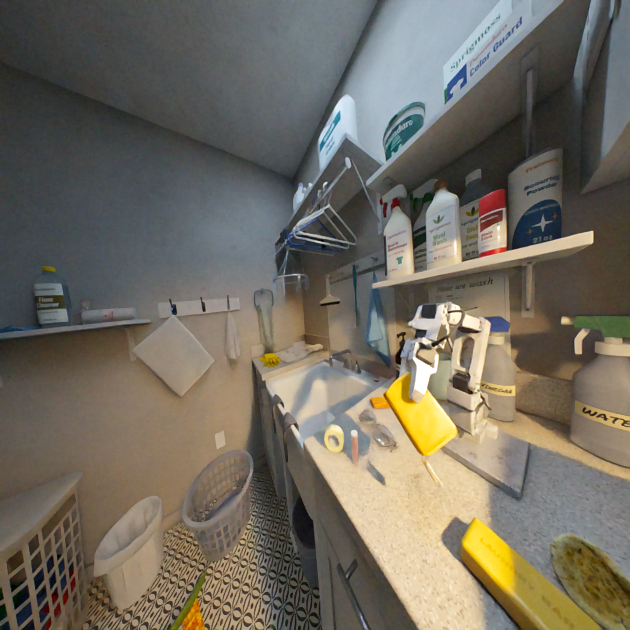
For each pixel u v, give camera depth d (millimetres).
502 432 353
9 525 552
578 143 326
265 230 1414
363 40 745
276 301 1483
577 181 332
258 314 1353
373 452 372
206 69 796
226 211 1229
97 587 813
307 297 1549
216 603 733
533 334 404
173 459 1051
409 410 251
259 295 1389
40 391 749
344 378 968
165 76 798
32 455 736
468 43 399
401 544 224
